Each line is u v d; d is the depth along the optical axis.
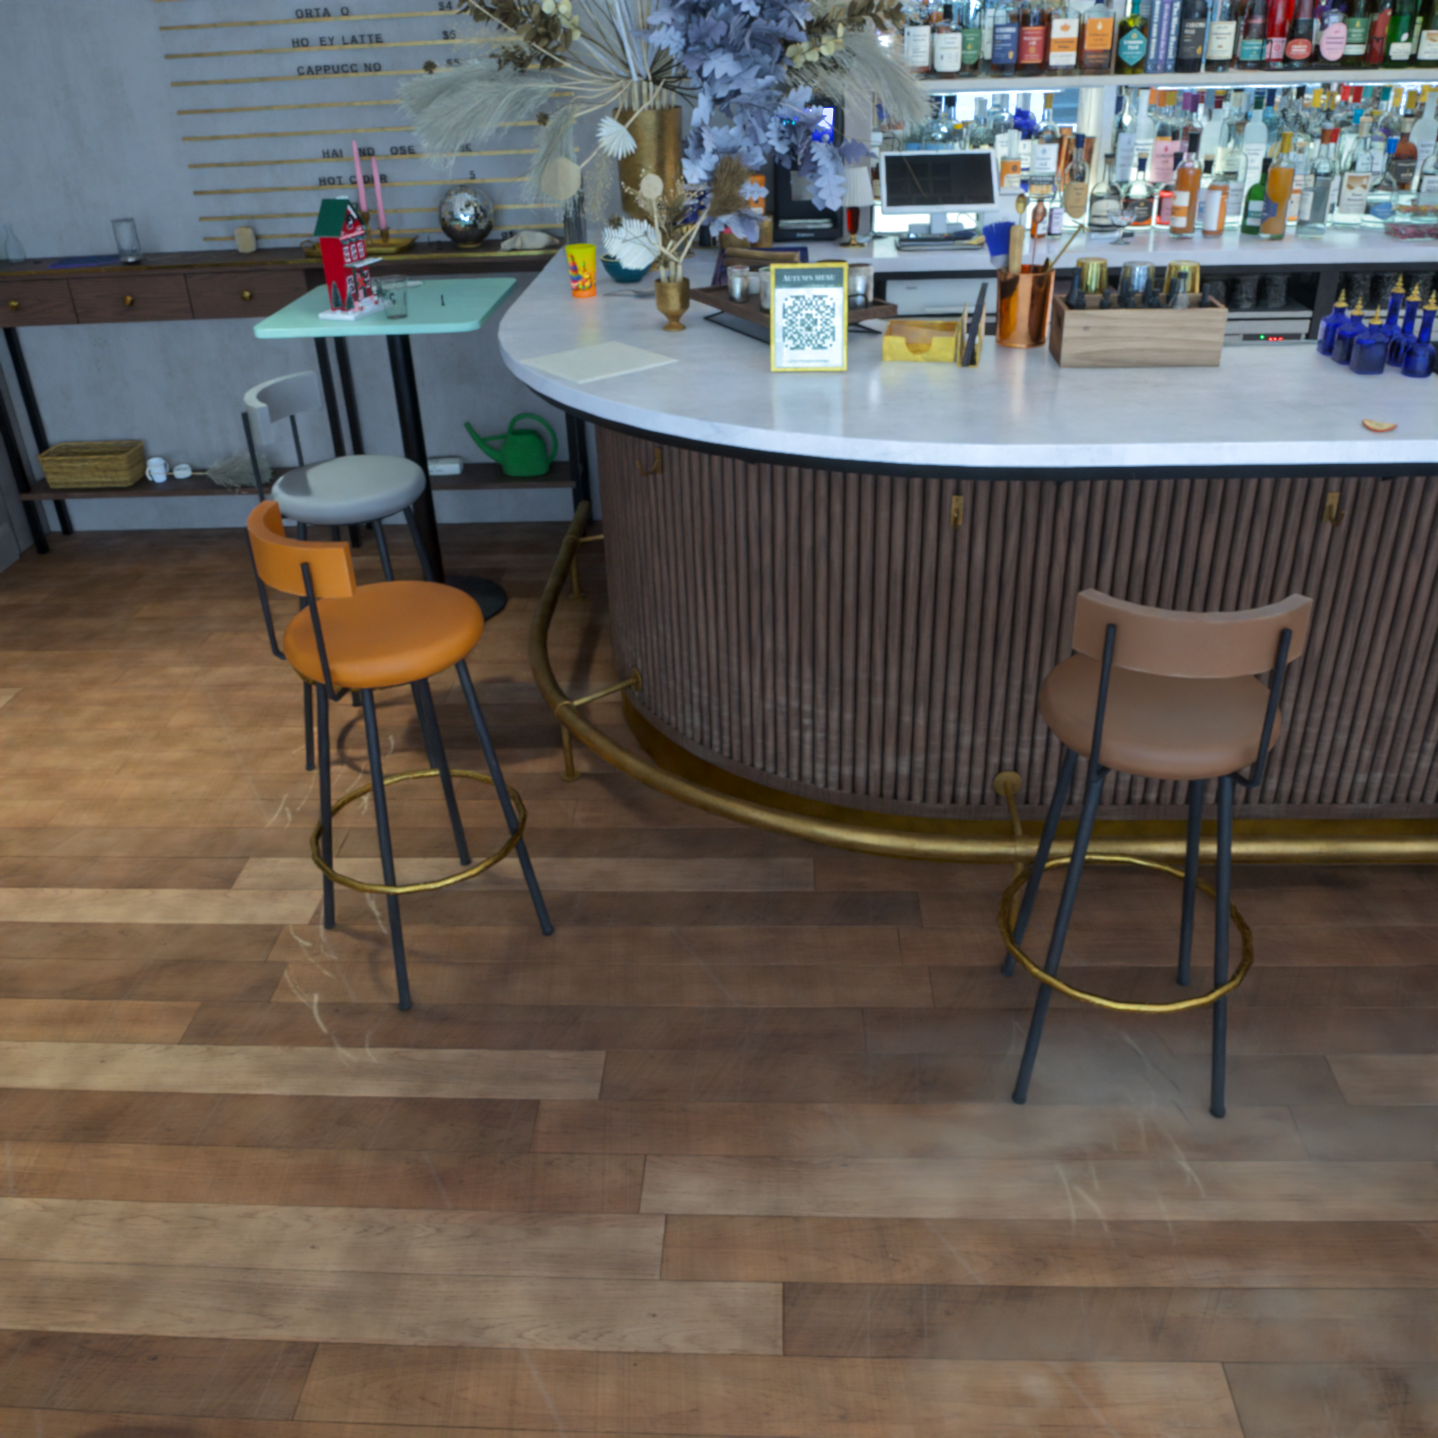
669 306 2.967
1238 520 2.480
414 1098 2.360
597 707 3.638
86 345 4.699
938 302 3.854
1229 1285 1.952
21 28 4.175
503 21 3.462
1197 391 2.424
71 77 4.244
